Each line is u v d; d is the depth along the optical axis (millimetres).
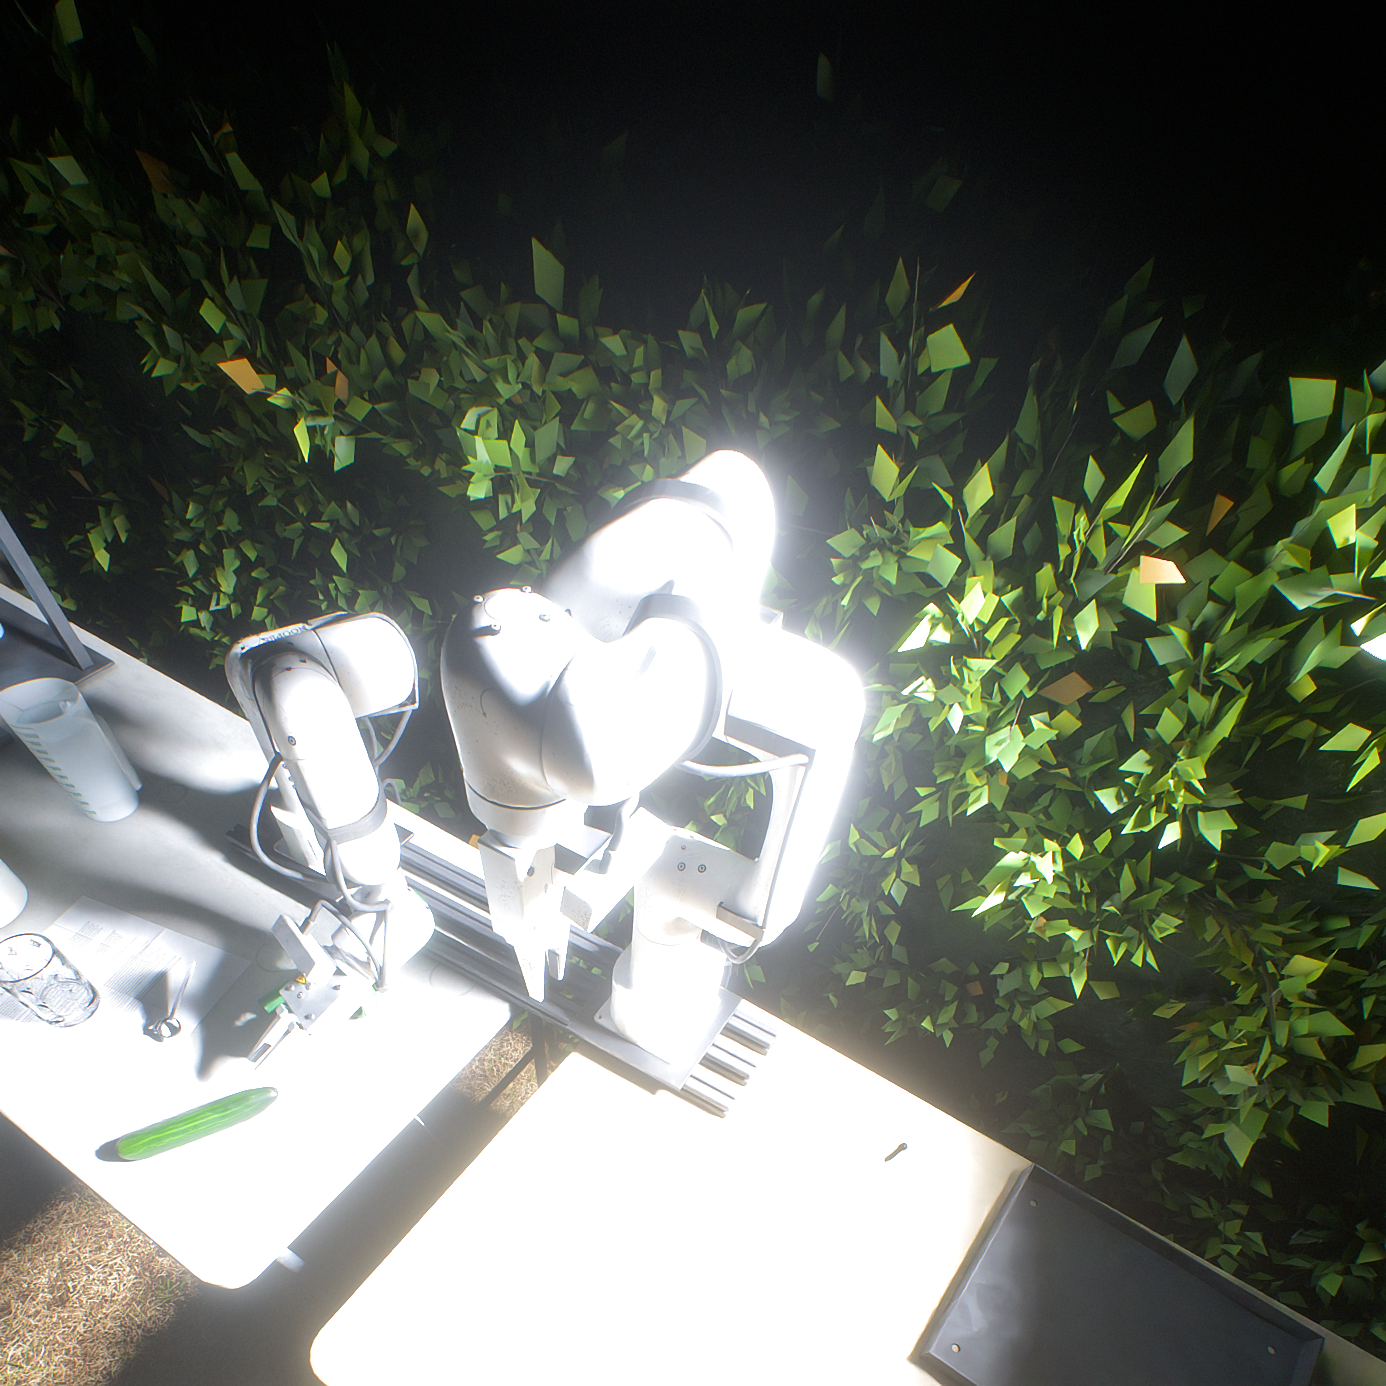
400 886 801
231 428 1105
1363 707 665
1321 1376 805
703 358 689
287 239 935
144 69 1110
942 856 942
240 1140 891
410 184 942
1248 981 747
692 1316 812
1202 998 878
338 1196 1657
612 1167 891
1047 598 630
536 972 568
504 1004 998
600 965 1018
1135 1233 858
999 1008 1066
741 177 932
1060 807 746
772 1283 832
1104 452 669
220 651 1381
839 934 1143
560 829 431
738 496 431
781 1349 799
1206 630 618
